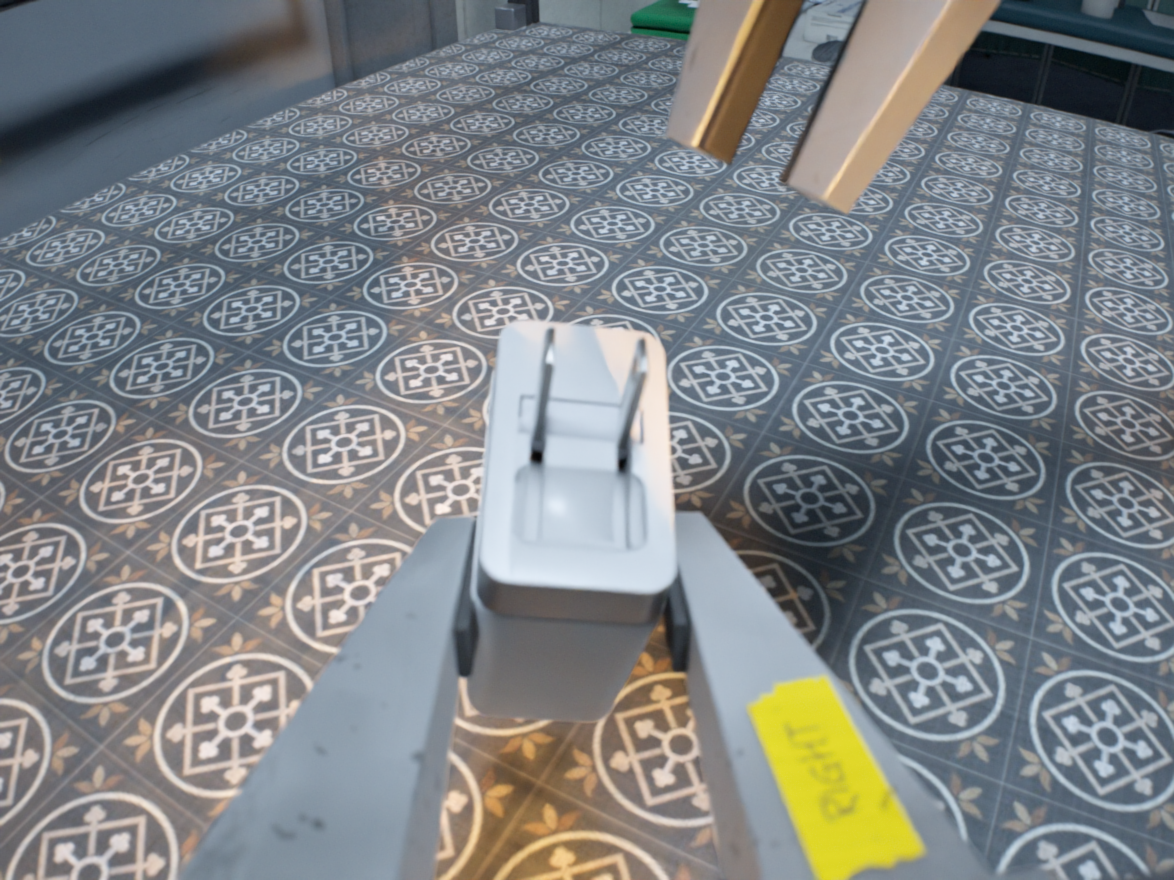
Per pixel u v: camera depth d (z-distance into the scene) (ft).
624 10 5.605
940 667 0.941
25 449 1.230
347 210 1.899
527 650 0.420
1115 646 0.957
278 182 2.041
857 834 0.247
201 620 0.985
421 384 1.366
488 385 1.365
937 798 0.814
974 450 1.247
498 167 2.098
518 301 1.573
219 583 1.031
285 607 1.004
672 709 0.903
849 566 1.065
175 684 0.911
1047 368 1.424
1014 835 0.778
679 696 0.916
